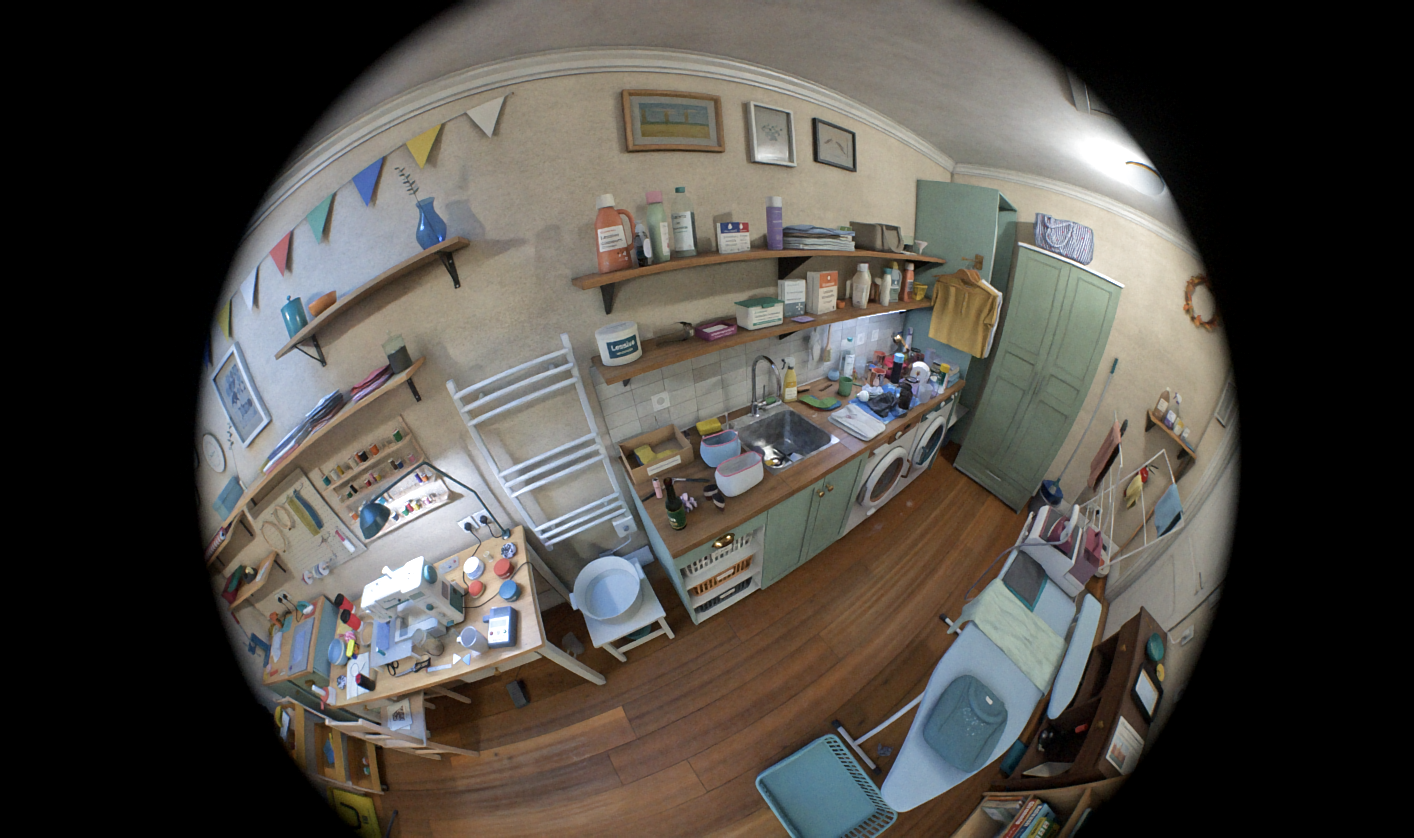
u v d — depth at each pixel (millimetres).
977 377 2207
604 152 730
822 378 1920
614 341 986
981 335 1477
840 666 1379
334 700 416
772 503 1186
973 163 1225
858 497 1780
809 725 1159
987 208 1104
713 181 973
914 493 2252
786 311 1336
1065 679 373
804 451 1665
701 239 1105
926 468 2450
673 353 1081
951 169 1432
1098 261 823
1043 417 1493
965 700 495
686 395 1487
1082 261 839
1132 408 945
